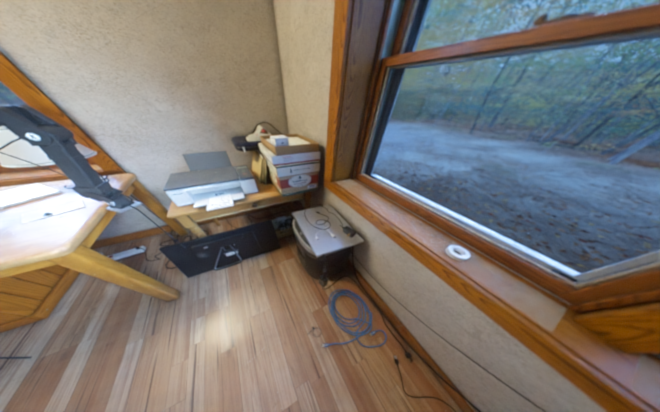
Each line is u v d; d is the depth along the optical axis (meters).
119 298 0.972
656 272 0.291
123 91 0.811
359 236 0.837
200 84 0.909
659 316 0.276
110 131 0.886
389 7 0.490
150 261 1.189
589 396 0.313
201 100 0.956
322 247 0.768
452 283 0.484
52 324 0.855
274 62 0.979
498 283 0.436
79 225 0.606
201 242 1.007
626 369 0.300
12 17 0.590
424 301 0.641
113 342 0.802
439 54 0.442
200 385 0.692
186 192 0.846
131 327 0.854
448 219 0.589
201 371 0.727
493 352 0.469
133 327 0.855
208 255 1.035
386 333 0.866
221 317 0.905
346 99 0.639
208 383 0.698
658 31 0.234
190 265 1.049
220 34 0.819
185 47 0.800
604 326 0.331
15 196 0.733
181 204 0.877
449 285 0.495
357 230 0.902
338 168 0.879
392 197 0.770
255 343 0.815
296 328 0.873
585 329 0.352
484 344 0.485
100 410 0.631
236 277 1.106
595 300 0.355
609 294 0.342
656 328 0.283
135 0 0.666
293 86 0.955
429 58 0.463
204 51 0.835
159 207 1.162
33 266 0.534
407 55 0.508
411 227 0.618
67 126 0.801
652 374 0.296
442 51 0.434
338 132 0.732
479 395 0.569
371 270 0.925
